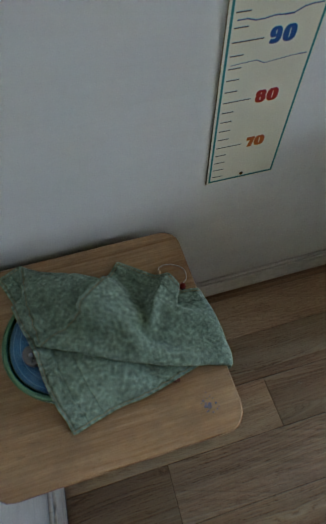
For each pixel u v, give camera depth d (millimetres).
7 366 615
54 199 674
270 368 1131
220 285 1219
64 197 677
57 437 588
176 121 601
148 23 457
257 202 880
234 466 986
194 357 622
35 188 638
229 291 1283
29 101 499
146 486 964
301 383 1104
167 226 858
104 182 674
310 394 1086
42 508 819
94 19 435
